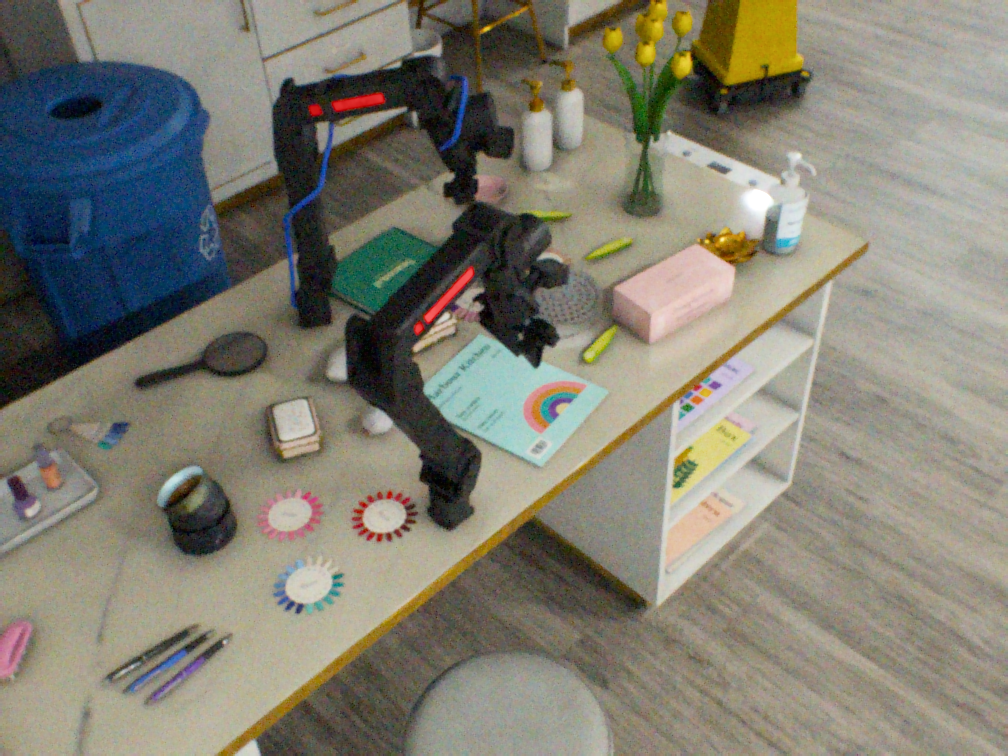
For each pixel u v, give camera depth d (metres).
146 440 1.855
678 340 1.989
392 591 1.607
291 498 1.744
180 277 2.910
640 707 2.331
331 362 1.944
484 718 1.819
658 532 2.256
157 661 1.539
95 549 1.689
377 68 3.851
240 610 1.594
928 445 2.848
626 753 2.258
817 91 4.189
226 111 3.492
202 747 1.441
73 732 1.467
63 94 2.805
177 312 2.961
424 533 1.684
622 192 2.346
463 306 2.079
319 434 1.792
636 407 1.867
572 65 2.369
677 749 2.260
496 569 2.608
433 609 2.532
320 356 1.996
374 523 1.699
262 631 1.566
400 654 2.448
